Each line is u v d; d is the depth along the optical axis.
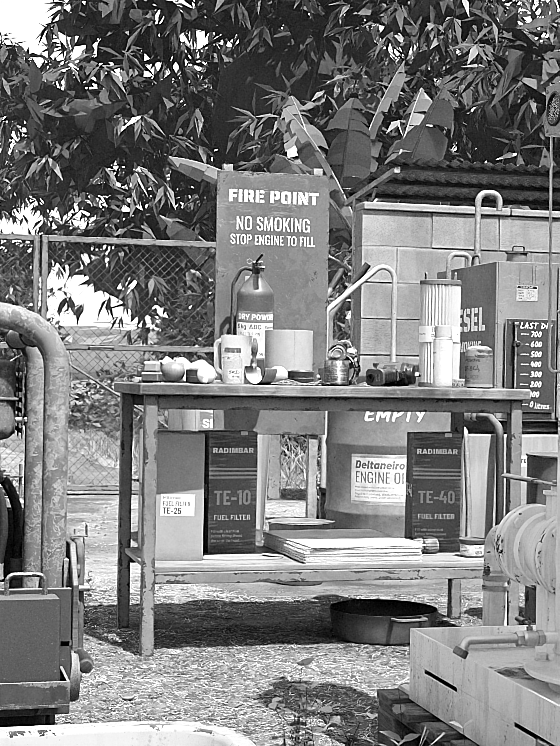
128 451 5.017
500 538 3.324
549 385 7.056
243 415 6.252
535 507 3.334
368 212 7.983
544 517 3.264
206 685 4.100
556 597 2.991
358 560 4.711
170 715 3.742
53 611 2.270
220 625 5.108
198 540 4.698
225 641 4.805
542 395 7.047
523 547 3.252
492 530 3.545
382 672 4.347
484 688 2.943
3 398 2.441
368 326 7.984
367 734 3.593
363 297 7.977
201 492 4.699
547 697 2.903
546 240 8.240
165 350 10.032
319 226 6.330
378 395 4.672
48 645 2.266
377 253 7.994
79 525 8.344
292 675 4.274
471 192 10.244
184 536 4.690
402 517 6.142
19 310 2.405
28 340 2.436
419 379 5.174
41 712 2.359
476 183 9.952
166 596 5.700
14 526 2.902
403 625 4.763
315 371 6.330
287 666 4.411
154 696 3.946
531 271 7.053
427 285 5.140
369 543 4.789
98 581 6.129
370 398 4.691
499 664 3.227
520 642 2.950
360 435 6.186
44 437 2.423
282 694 4.011
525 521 3.328
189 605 5.529
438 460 5.090
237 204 6.239
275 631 5.008
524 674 3.121
